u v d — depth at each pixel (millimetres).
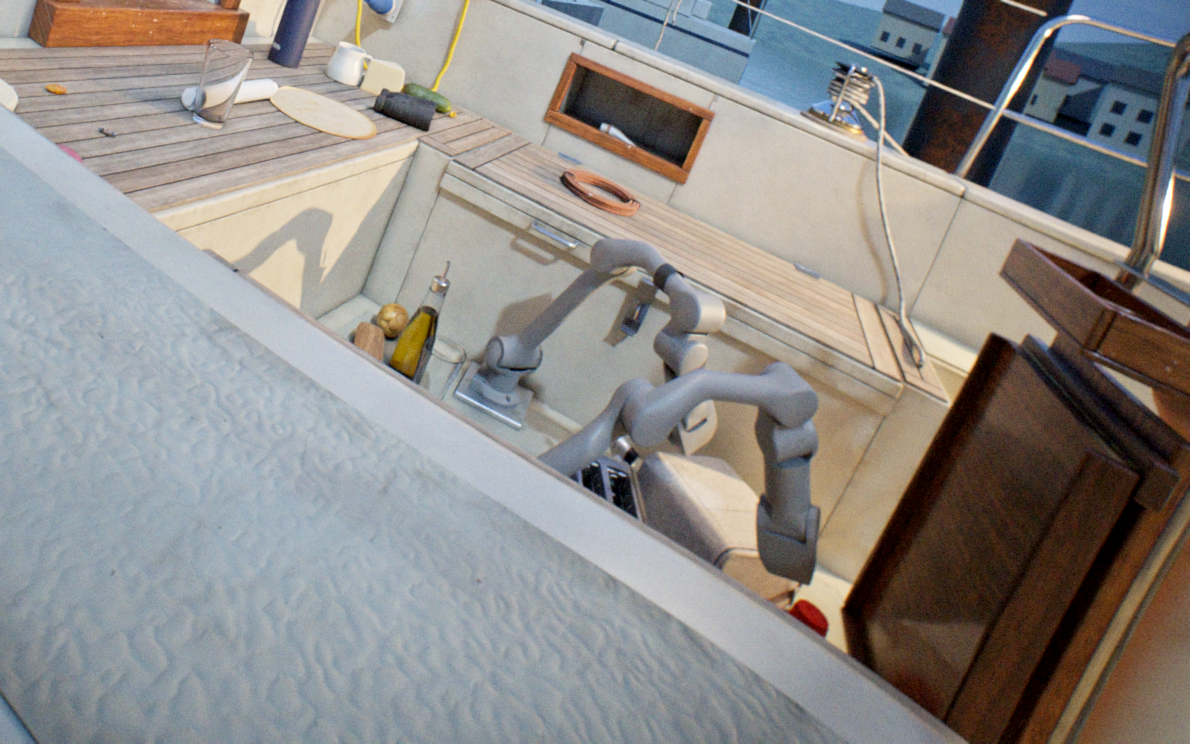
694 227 1898
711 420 1299
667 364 1256
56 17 1570
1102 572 786
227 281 330
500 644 190
